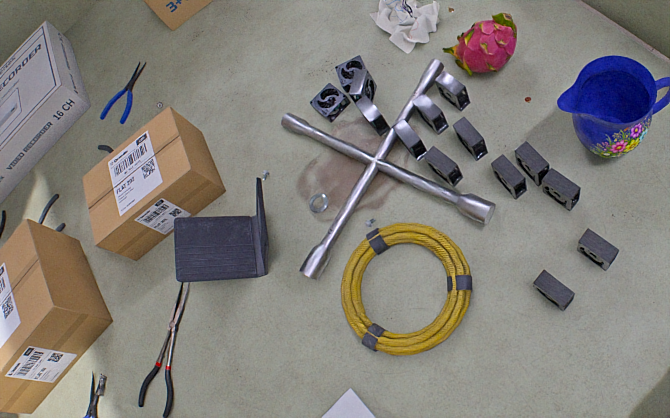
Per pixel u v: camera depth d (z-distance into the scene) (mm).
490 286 579
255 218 671
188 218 619
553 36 742
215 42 870
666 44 664
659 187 602
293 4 878
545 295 559
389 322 576
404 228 607
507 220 616
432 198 647
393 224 620
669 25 631
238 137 750
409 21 780
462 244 610
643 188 605
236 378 564
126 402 562
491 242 605
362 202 660
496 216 621
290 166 707
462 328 559
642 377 498
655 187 603
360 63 764
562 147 652
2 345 502
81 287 615
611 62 574
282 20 862
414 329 567
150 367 584
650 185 606
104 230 602
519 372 525
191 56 865
